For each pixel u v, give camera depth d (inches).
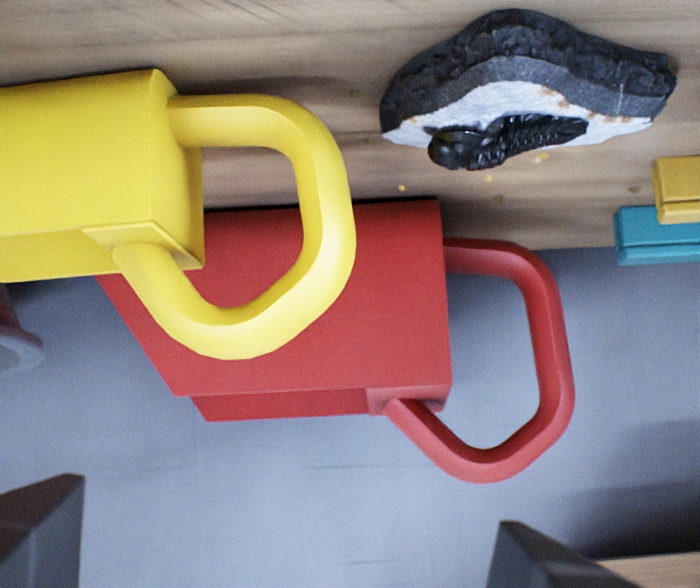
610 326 27.12
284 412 24.76
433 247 21.59
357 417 26.50
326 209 15.74
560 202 23.29
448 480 26.23
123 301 21.49
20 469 26.01
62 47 15.33
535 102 15.35
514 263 23.04
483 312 27.12
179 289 15.85
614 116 16.30
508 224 24.60
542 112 15.63
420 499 26.12
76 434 26.23
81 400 26.40
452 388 26.70
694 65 17.04
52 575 3.34
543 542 3.50
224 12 14.68
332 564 25.74
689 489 26.31
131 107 15.61
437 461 22.42
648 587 23.42
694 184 20.76
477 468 22.15
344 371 21.12
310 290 15.58
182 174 16.86
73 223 15.37
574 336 27.04
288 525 25.91
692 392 26.82
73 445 26.17
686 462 26.45
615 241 24.15
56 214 15.43
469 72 15.09
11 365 23.35
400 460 26.30
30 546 3.06
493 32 14.80
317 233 15.69
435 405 23.65
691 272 27.46
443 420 26.53
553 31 15.31
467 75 15.14
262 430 26.37
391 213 21.92
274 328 15.60
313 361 21.17
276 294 15.59
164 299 15.74
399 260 21.55
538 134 15.90
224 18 14.84
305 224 15.95
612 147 20.32
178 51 15.69
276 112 16.10
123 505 25.90
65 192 15.48
